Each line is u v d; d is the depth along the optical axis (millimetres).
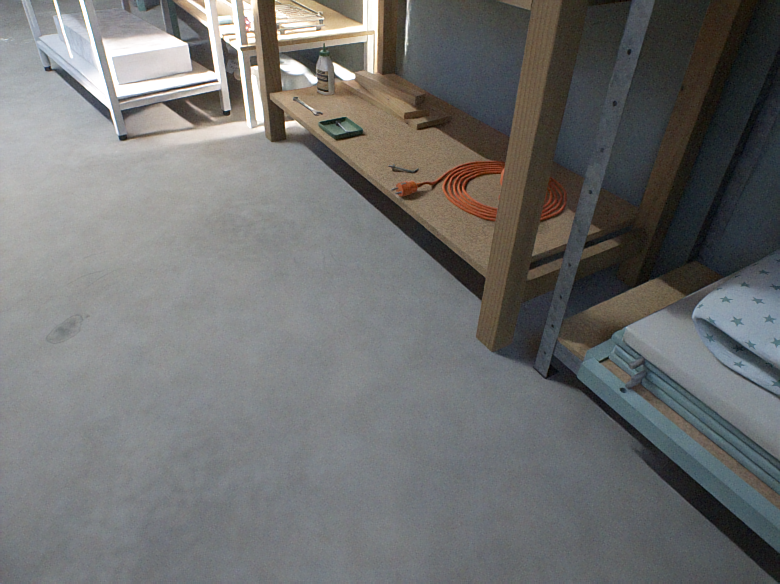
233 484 985
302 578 864
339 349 1255
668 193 1296
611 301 1229
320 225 1654
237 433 1069
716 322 868
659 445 916
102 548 889
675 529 947
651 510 973
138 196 1749
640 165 1427
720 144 1240
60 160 1920
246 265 1488
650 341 932
